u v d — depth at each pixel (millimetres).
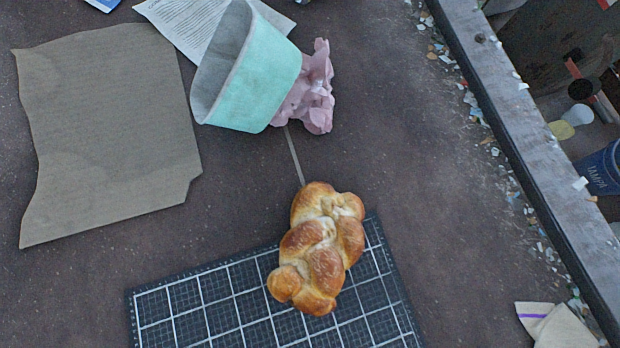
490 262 510
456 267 503
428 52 630
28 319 433
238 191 511
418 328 468
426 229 518
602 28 1146
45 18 578
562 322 484
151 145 517
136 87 547
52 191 480
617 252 497
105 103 533
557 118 1613
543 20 1335
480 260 510
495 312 487
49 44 557
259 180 519
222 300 456
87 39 567
